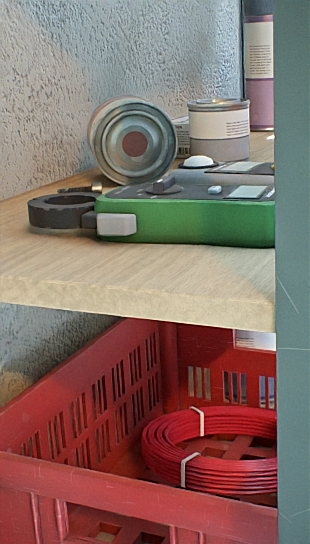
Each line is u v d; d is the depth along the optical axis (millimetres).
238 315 410
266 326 405
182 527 540
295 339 396
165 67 998
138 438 918
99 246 522
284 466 421
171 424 872
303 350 396
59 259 497
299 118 362
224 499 527
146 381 926
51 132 770
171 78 1018
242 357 926
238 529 520
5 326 726
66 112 792
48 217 543
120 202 518
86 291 447
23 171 732
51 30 756
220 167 636
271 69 1008
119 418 958
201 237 508
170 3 997
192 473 759
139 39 926
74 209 538
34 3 727
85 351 787
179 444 915
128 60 905
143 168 714
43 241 543
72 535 598
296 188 372
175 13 1013
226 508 519
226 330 925
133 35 912
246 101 762
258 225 489
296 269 384
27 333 760
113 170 711
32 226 588
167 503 539
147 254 497
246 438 913
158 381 958
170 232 513
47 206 546
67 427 765
